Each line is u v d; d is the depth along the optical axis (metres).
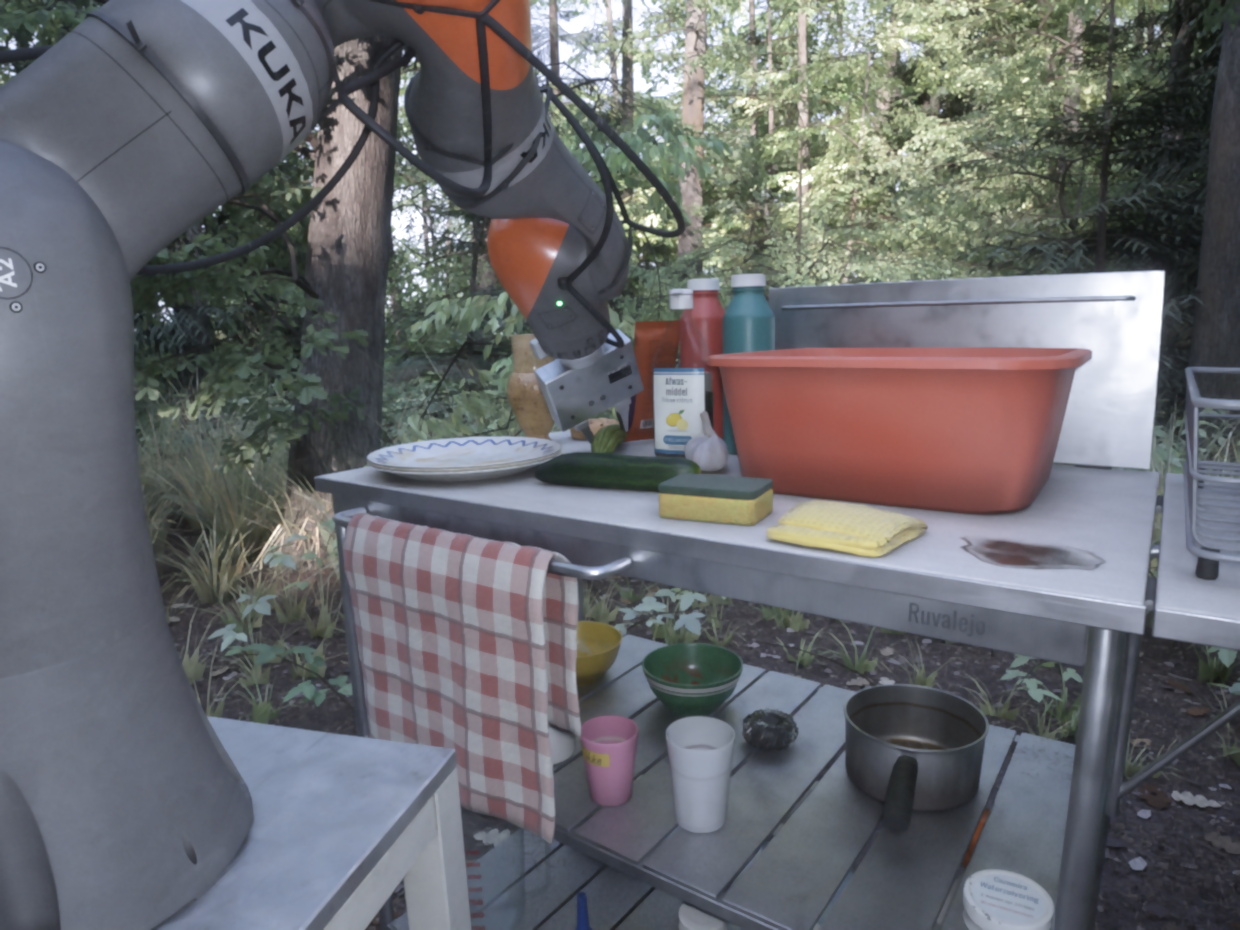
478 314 2.283
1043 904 0.648
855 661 2.193
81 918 0.384
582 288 0.897
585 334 0.960
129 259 0.492
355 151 0.689
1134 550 0.573
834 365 0.713
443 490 0.877
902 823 0.664
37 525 0.372
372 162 3.262
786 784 0.900
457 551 0.755
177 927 0.413
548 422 1.203
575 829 0.838
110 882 0.398
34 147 0.437
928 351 0.941
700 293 1.102
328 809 0.525
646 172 0.647
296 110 0.504
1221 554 0.476
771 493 0.722
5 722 0.377
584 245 0.877
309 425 3.290
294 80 0.491
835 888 0.725
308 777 0.565
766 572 0.621
